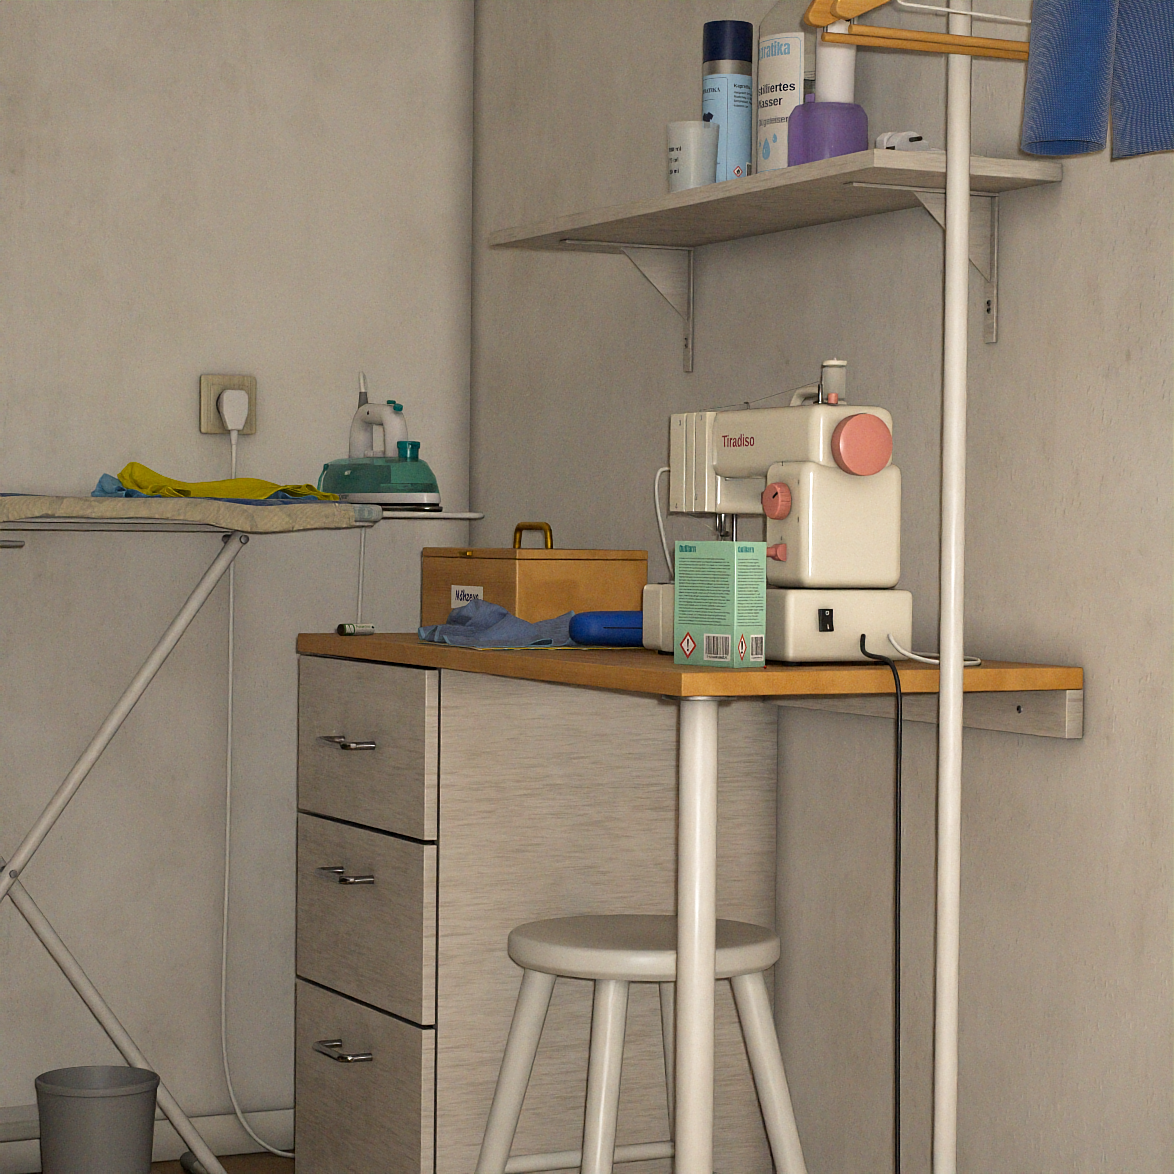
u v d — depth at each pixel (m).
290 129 4.022
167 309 3.948
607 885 3.260
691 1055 2.659
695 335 3.538
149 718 3.950
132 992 3.949
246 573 4.008
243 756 4.012
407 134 4.100
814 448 2.771
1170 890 2.695
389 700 3.251
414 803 3.185
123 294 3.920
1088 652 2.811
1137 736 2.740
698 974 2.657
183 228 3.956
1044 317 2.877
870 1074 3.171
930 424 3.064
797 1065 3.314
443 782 3.167
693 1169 2.661
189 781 3.978
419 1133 3.171
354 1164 3.346
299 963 3.510
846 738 3.217
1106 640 2.785
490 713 3.190
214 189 3.974
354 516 3.596
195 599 3.692
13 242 3.851
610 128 3.747
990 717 2.924
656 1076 3.294
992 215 2.953
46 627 3.883
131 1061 3.717
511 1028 3.112
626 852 3.270
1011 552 2.929
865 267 3.182
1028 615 2.902
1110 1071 2.778
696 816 2.654
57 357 3.881
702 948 2.657
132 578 3.935
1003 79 2.942
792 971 3.324
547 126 3.919
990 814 2.962
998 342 2.950
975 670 2.758
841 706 3.185
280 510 3.562
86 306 3.898
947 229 2.655
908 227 3.103
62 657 3.894
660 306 3.621
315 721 3.462
